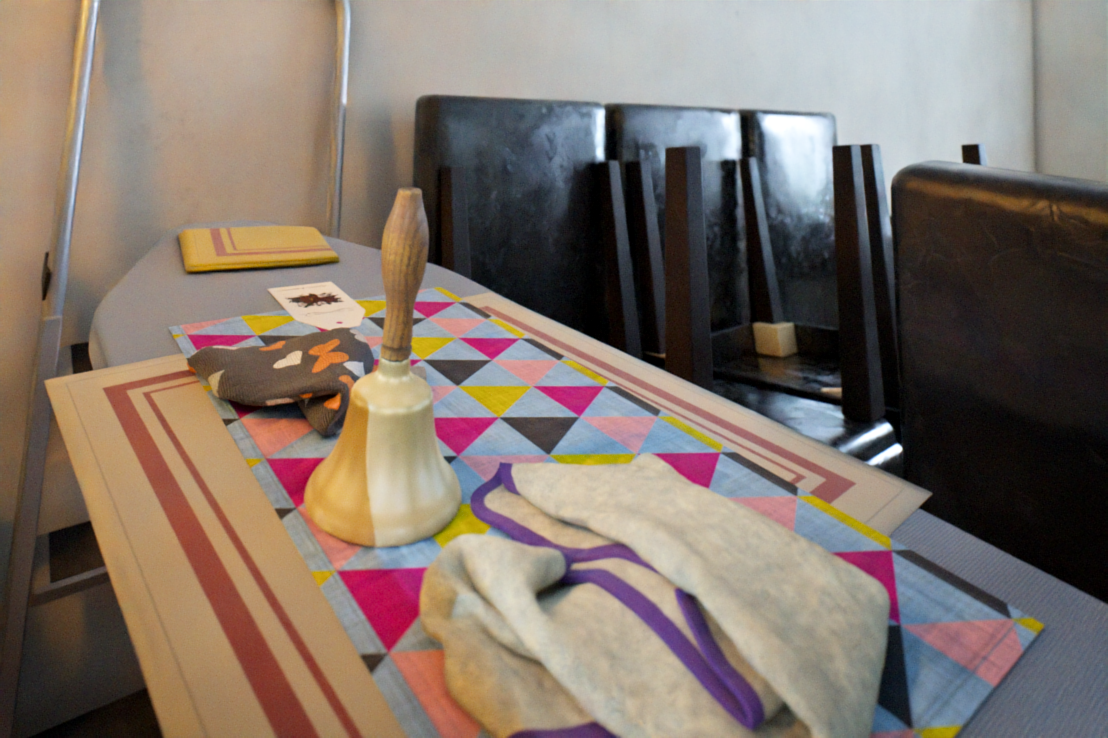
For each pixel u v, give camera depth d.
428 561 0.311
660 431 0.442
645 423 0.451
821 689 0.229
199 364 0.464
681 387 0.512
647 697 0.237
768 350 1.502
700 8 1.841
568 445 0.418
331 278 0.716
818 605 0.267
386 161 1.270
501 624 0.261
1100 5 3.174
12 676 0.815
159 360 0.497
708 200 1.564
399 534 0.320
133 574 0.293
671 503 0.311
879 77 2.414
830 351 1.456
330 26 1.219
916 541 0.351
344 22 1.201
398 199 0.369
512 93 1.451
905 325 0.488
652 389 0.505
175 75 1.065
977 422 0.448
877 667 0.254
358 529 0.320
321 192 1.193
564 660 0.242
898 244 0.495
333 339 0.468
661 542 0.279
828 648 0.250
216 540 0.317
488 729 0.228
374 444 0.338
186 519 0.329
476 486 0.370
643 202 1.389
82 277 0.979
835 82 2.235
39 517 0.935
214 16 1.103
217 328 0.560
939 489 0.465
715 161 1.603
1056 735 0.247
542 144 1.304
